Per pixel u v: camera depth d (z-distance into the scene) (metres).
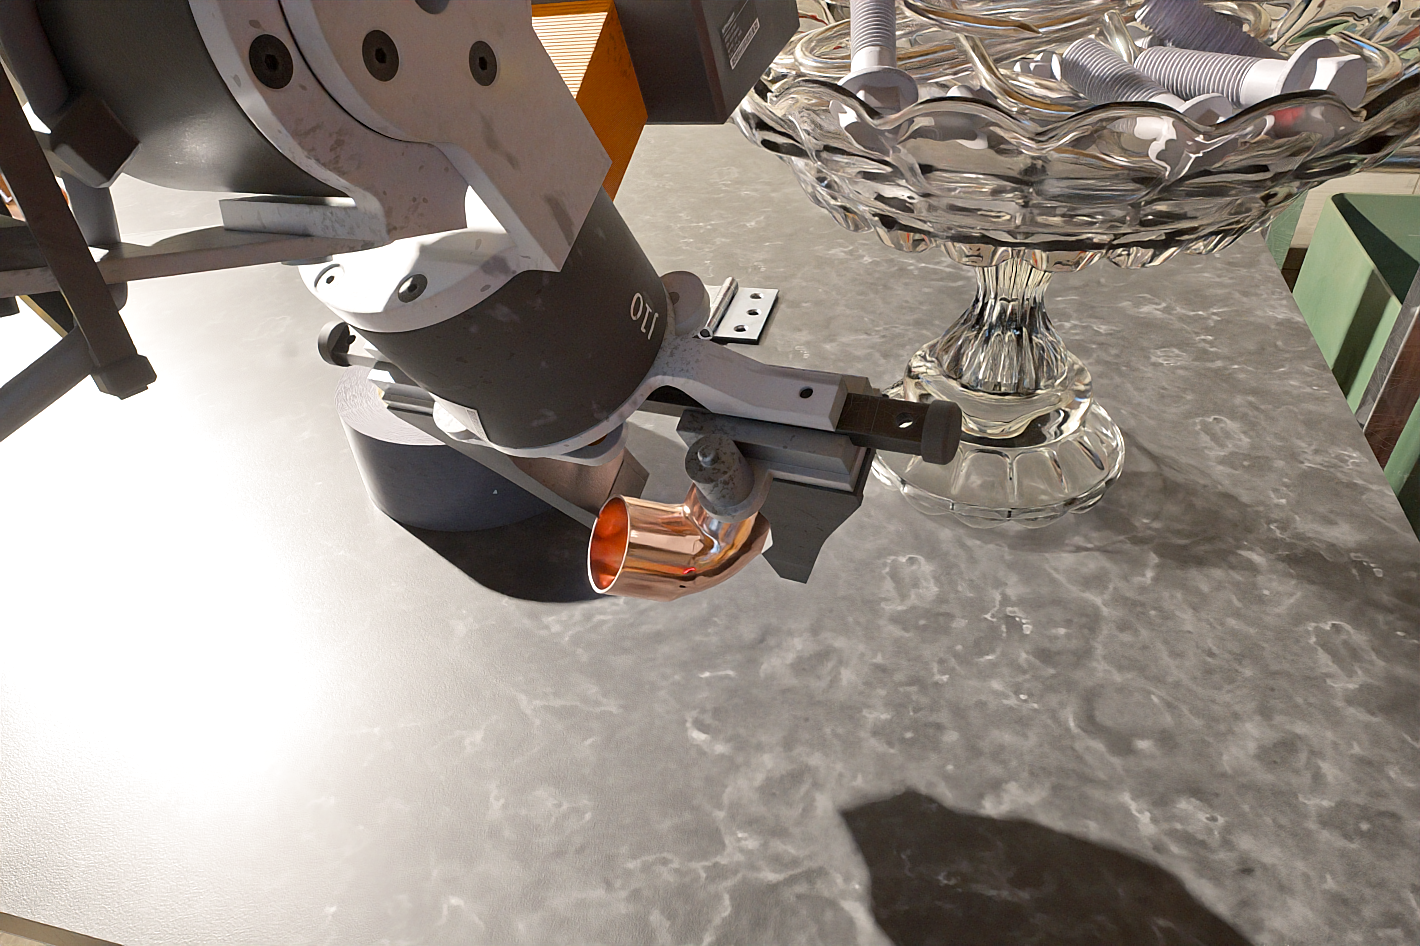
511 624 0.367
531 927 0.269
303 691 0.346
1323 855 0.272
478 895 0.278
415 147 0.131
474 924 0.271
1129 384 0.476
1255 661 0.330
